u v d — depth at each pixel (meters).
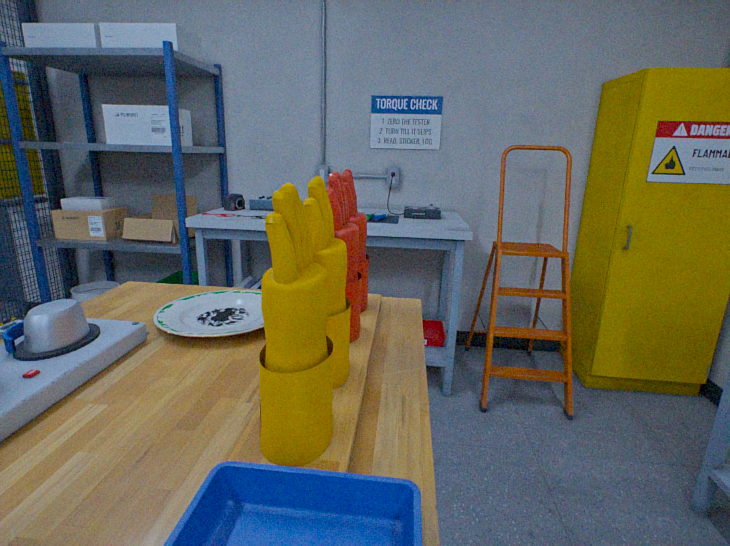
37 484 0.439
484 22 2.351
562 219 2.579
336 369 0.593
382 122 2.541
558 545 1.402
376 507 0.401
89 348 0.660
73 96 2.715
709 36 2.253
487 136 2.503
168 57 2.024
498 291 2.126
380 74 2.480
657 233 2.086
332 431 0.502
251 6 2.461
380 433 0.533
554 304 2.721
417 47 2.421
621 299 2.189
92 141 2.738
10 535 0.381
